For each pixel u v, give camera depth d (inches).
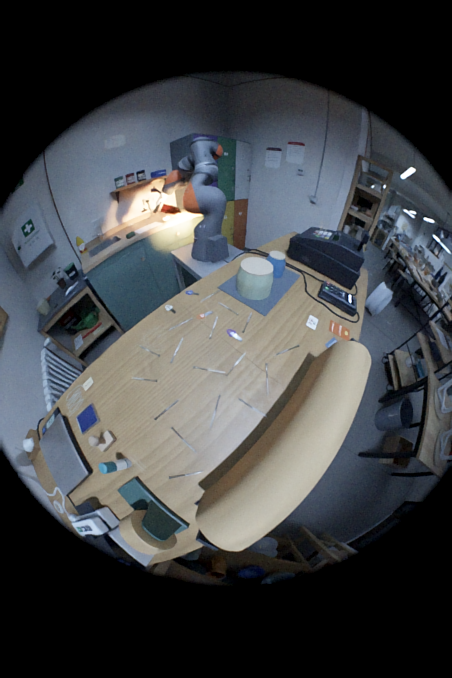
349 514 15.02
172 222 43.10
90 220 32.84
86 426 9.49
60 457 5.47
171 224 43.37
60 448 6.16
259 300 19.85
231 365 15.01
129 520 3.02
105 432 9.48
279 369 14.79
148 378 13.84
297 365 15.00
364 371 7.81
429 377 18.46
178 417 11.95
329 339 16.81
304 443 5.89
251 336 16.93
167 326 17.48
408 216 129.72
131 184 31.20
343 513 16.42
